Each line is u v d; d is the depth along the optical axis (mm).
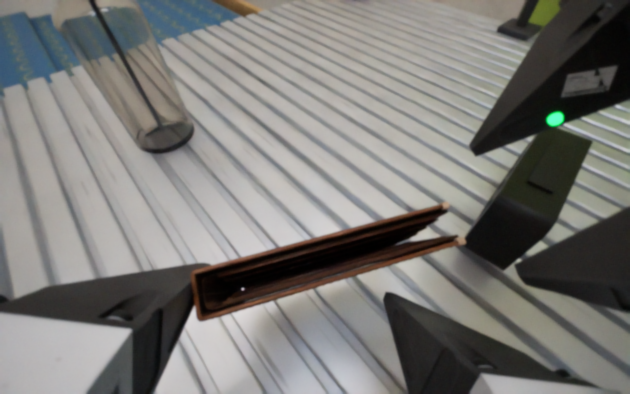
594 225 66
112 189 306
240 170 338
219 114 401
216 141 364
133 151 344
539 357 199
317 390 188
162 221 292
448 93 415
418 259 248
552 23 112
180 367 198
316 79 450
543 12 634
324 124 384
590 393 72
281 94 431
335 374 194
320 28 576
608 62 95
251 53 509
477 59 481
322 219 276
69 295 72
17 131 373
